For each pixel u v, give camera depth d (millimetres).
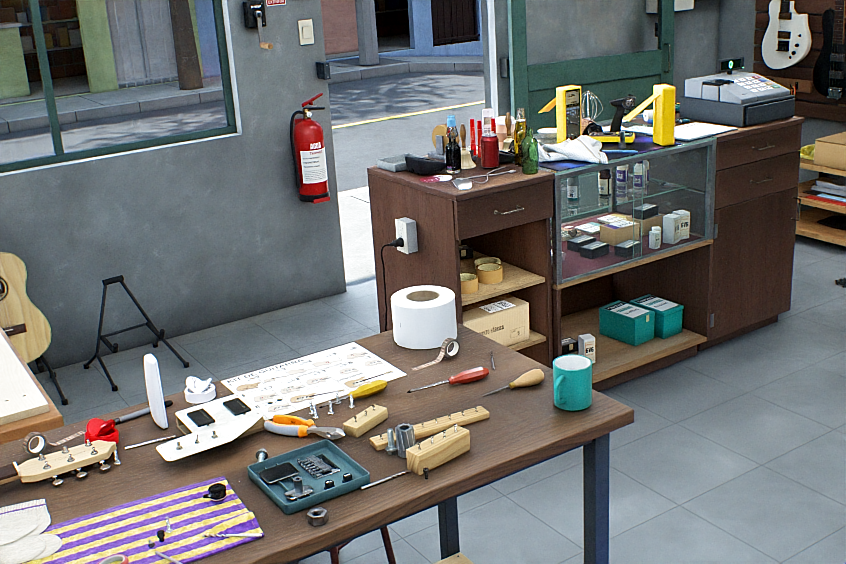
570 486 3334
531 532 3094
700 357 4242
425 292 2427
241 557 1597
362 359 2317
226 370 4411
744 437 3571
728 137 3963
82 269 4490
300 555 1635
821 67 5588
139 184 4537
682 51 6210
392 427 1991
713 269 4123
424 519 3200
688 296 4236
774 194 4221
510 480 3394
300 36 4778
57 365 4536
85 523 1710
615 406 2019
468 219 3359
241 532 1657
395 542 3087
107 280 4418
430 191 3423
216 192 4753
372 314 4956
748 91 4105
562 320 4472
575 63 5530
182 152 4611
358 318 4915
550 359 3763
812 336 4377
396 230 3603
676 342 4165
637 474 3380
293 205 4996
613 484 3329
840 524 3025
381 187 3717
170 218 4659
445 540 2682
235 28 4600
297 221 5030
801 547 2929
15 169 4280
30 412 2129
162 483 1833
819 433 3562
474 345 2358
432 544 3066
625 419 1993
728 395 3891
